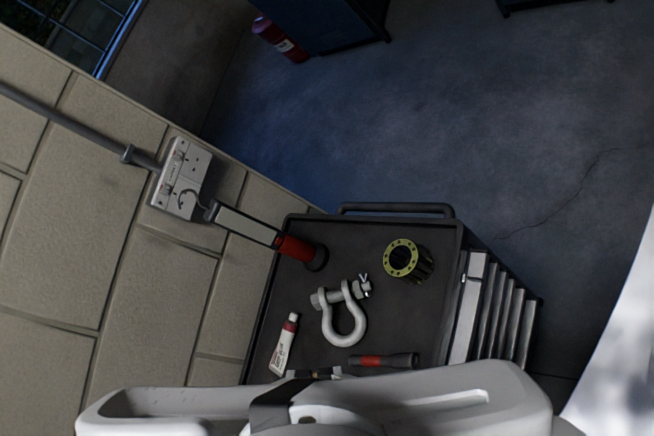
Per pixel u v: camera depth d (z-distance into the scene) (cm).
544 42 181.4
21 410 55.9
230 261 92.4
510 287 88.0
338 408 13.0
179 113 355.0
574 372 126.1
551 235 150.9
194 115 367.0
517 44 191.6
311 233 95.0
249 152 305.7
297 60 305.8
